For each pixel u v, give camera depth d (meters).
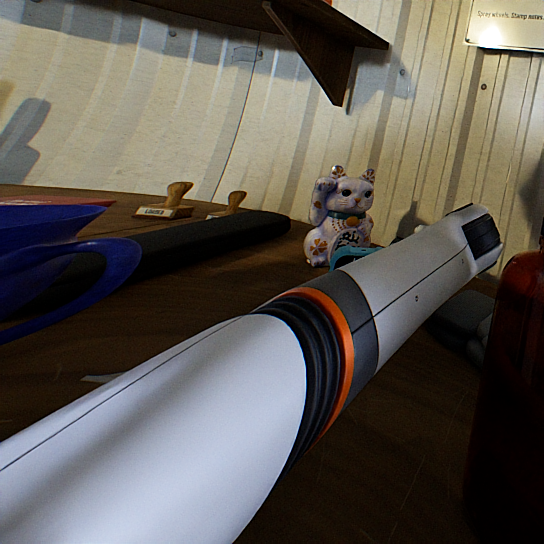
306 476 0.295
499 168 0.708
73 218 0.421
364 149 0.801
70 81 1.065
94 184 1.008
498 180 0.706
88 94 1.048
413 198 0.762
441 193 0.724
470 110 0.737
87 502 0.139
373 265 0.239
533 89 0.699
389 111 0.811
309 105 0.871
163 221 0.763
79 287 0.498
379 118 0.798
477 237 0.360
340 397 0.192
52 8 1.083
